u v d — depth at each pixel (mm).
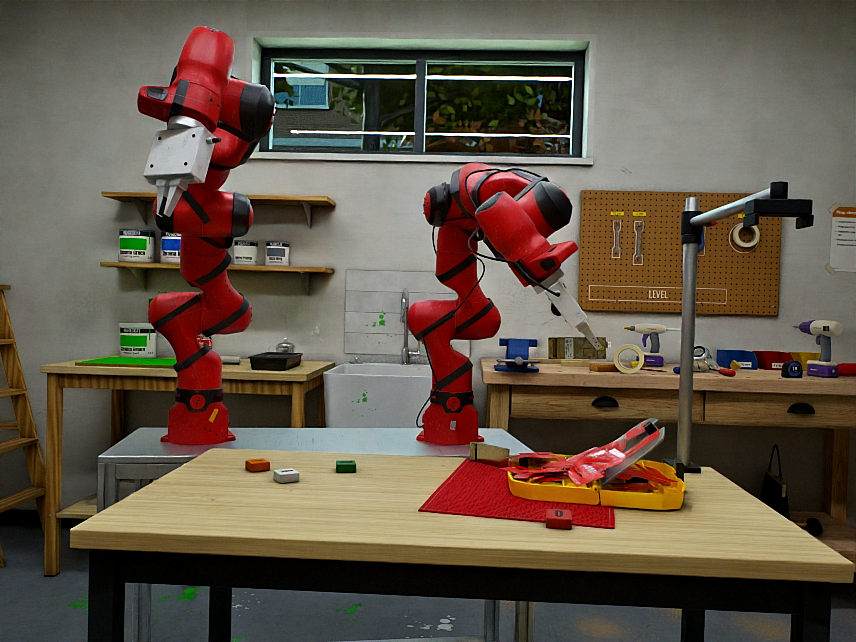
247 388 2926
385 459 1644
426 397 2906
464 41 3481
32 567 3066
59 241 3571
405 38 3468
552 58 3584
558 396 2852
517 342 2765
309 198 3294
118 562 1128
